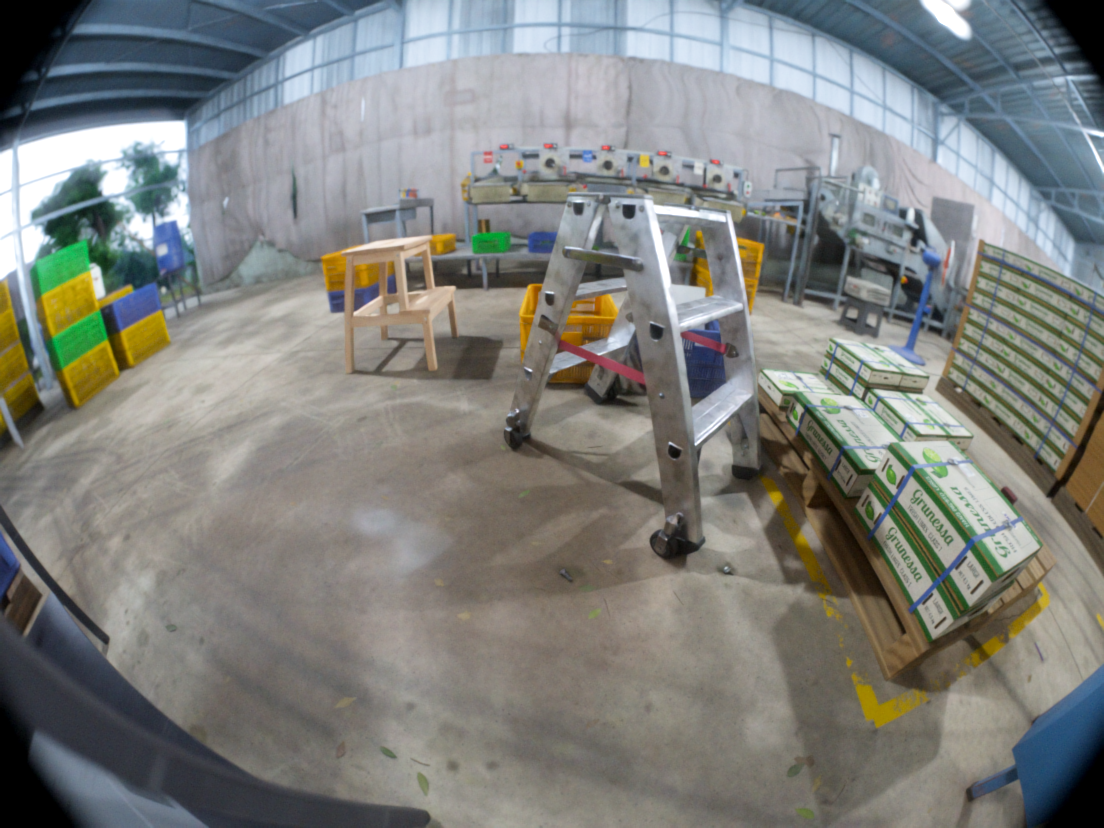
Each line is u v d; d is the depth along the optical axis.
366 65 3.271
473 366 1.766
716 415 0.868
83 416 1.241
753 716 0.499
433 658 0.617
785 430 1.100
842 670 0.536
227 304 3.683
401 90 3.430
